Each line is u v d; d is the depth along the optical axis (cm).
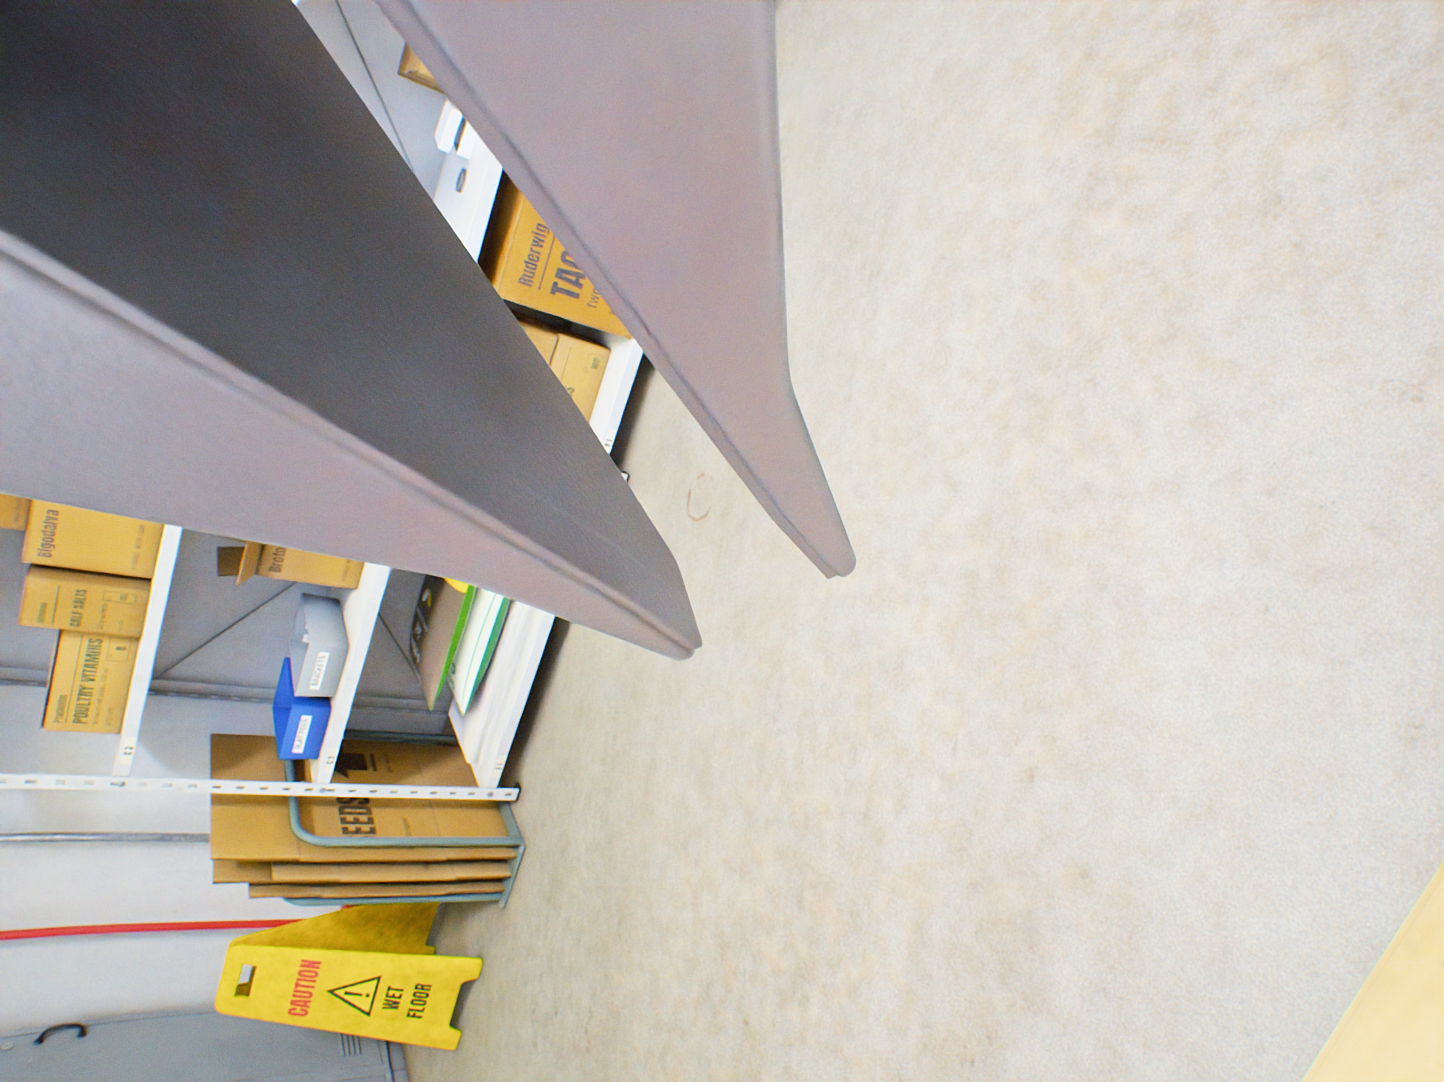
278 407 5.6
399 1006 259.7
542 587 7.7
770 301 5.9
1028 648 125.8
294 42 8.2
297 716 228.1
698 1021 173.9
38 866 256.9
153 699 252.5
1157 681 109.9
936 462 145.9
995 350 139.6
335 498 6.3
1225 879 99.8
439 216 9.0
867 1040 138.4
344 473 6.1
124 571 203.4
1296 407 101.6
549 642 261.6
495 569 7.3
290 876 226.3
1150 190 121.7
